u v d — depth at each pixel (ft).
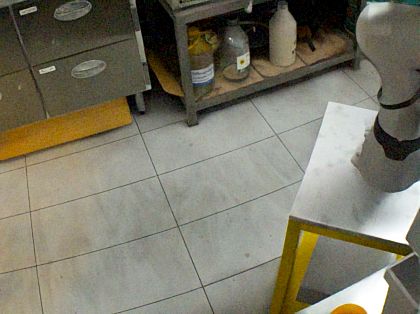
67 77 6.487
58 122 7.092
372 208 2.499
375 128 2.544
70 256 5.457
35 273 5.302
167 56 8.124
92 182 6.502
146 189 6.196
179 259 5.131
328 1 8.715
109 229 5.727
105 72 6.588
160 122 7.325
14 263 5.478
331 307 1.635
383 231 2.333
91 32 6.189
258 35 8.101
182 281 4.860
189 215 5.667
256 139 6.551
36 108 6.650
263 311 4.277
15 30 5.917
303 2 8.619
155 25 9.068
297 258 4.076
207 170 6.259
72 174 6.714
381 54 2.160
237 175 6.058
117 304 4.753
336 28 7.849
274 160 6.125
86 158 6.952
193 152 6.613
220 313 4.392
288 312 3.556
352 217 2.494
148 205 5.949
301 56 7.317
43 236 5.803
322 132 3.179
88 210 6.067
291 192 5.582
